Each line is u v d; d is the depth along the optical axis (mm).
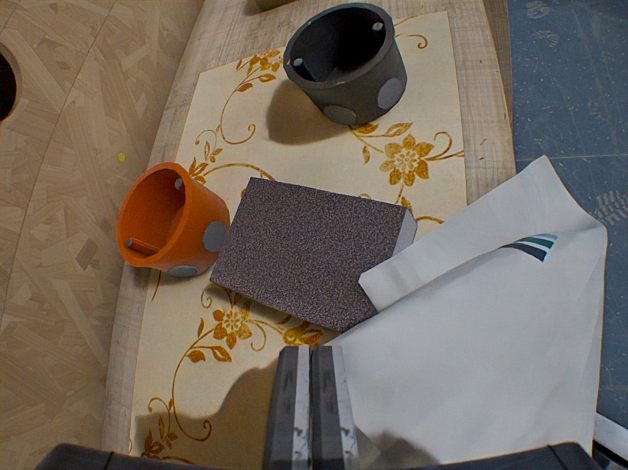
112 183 301
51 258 246
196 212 231
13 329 212
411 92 237
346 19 231
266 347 225
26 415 211
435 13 249
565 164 903
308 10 311
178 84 359
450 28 241
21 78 220
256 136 283
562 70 974
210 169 294
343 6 223
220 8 379
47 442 221
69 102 259
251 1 356
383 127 238
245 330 235
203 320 252
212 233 243
